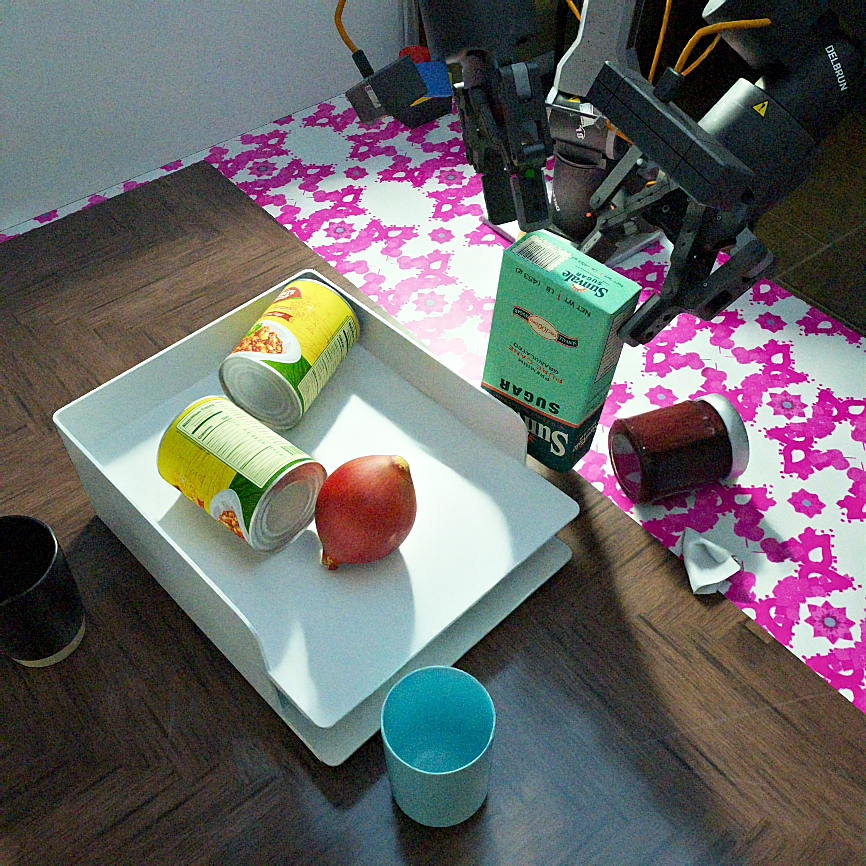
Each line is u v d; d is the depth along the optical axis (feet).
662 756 2.163
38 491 2.708
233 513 2.139
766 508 2.634
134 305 3.246
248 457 2.150
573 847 2.033
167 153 3.806
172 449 2.224
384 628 2.123
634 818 2.072
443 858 2.022
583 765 2.152
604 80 1.930
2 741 2.211
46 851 2.044
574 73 3.070
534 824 2.066
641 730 2.205
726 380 2.969
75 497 2.691
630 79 1.889
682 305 2.002
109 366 3.047
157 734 2.216
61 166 3.551
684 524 2.602
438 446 2.481
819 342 3.078
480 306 3.222
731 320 3.156
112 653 2.359
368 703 2.211
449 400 2.531
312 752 2.182
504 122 2.061
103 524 2.626
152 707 2.262
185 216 3.587
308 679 2.043
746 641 2.355
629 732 2.202
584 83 3.068
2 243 3.492
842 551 2.535
